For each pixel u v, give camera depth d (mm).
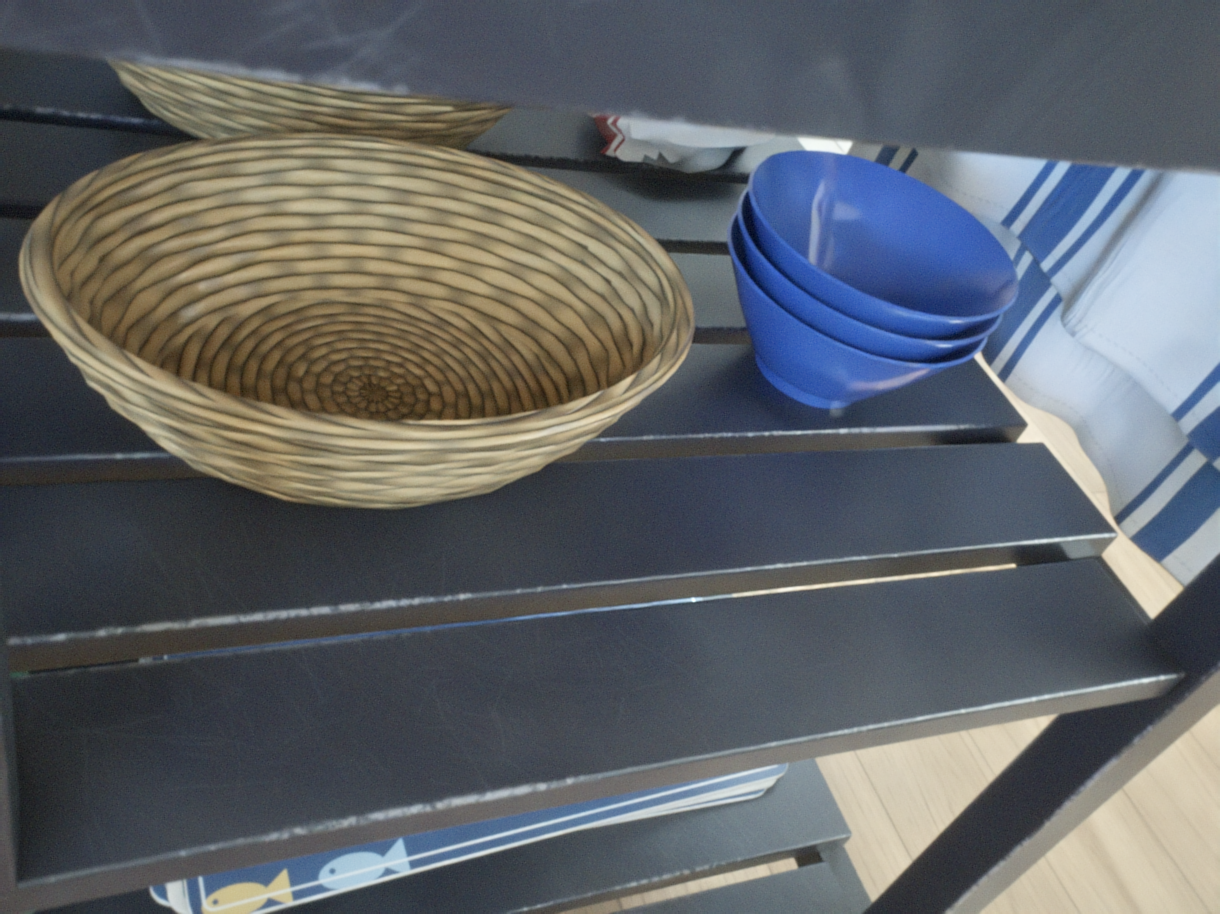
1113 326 642
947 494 559
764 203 558
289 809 346
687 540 482
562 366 521
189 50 163
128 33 159
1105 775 564
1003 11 207
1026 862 637
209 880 626
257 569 406
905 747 1050
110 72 612
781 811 780
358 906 651
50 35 156
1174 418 627
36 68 594
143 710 356
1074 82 226
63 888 318
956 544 533
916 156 831
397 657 396
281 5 163
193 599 390
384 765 365
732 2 187
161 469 438
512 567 442
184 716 358
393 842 671
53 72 596
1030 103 226
